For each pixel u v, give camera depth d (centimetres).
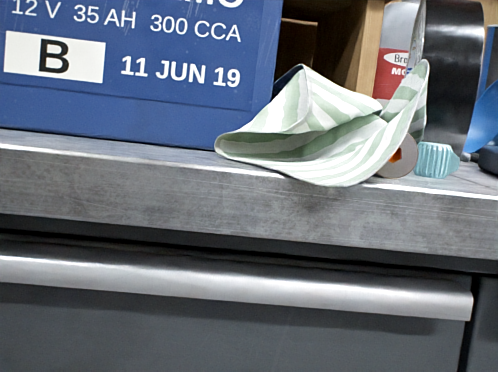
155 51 44.0
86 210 36.7
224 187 37.3
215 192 37.3
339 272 42.3
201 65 44.5
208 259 41.7
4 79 43.4
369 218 38.3
